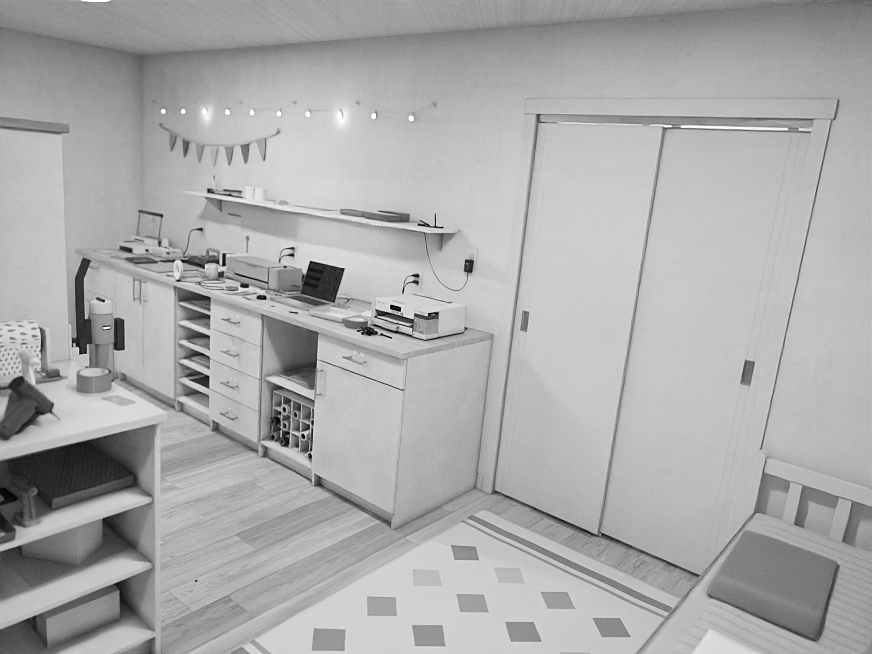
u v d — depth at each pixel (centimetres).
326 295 390.3
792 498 265.6
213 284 419.3
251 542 302.0
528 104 325.3
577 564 307.3
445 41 354.1
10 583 203.8
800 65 251.4
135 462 220.4
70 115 521.6
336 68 408.3
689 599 206.1
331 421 340.8
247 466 376.0
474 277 360.0
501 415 360.3
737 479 289.7
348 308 385.2
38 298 236.8
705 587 212.9
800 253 257.7
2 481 215.9
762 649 185.5
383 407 315.3
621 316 311.0
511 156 336.5
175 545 294.1
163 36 449.1
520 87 328.6
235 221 493.0
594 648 252.3
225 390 400.4
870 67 237.7
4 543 183.2
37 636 218.5
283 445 379.9
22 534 188.1
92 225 552.1
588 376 325.6
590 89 305.6
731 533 287.1
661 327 303.3
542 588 286.9
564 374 334.0
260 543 301.8
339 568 288.5
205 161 509.6
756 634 191.7
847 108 243.5
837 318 253.3
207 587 267.6
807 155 252.4
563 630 260.9
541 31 317.9
